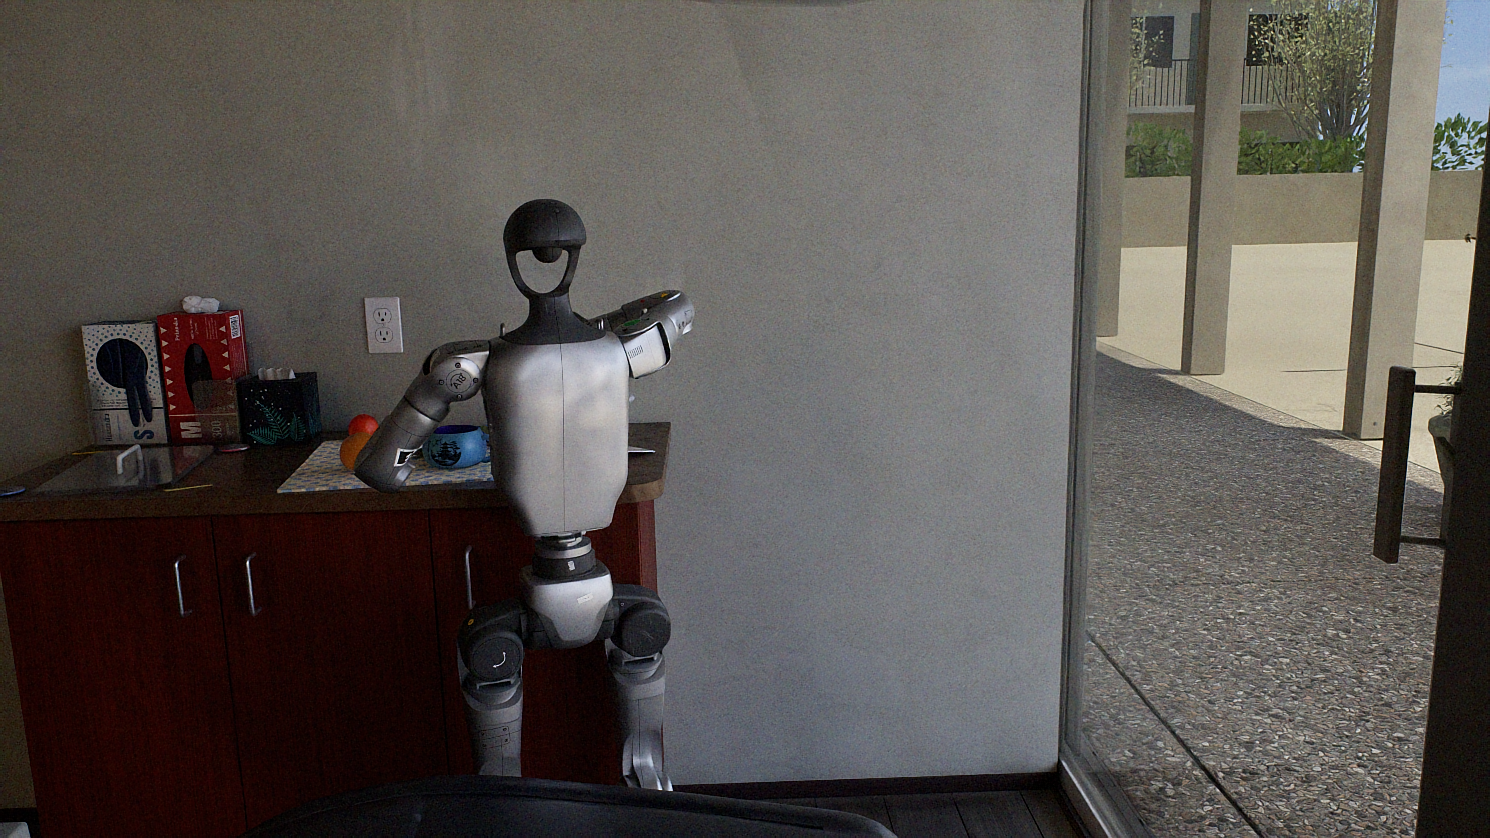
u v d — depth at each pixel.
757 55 2.286
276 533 1.941
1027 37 2.293
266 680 1.992
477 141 2.303
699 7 2.265
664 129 2.309
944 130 2.324
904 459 2.456
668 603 2.505
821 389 2.422
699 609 2.510
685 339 2.393
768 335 2.396
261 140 2.292
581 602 1.750
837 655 2.540
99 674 1.982
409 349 2.381
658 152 2.317
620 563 1.968
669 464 2.444
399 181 2.315
